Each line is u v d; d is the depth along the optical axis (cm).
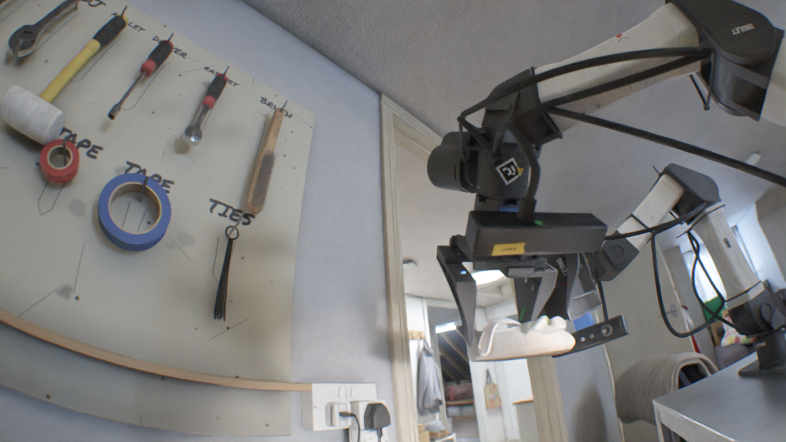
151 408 24.4
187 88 51.3
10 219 18.4
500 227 22.6
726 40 16.3
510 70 112.3
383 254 79.2
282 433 35.8
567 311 31.1
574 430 111.6
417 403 264.9
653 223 46.1
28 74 24.0
